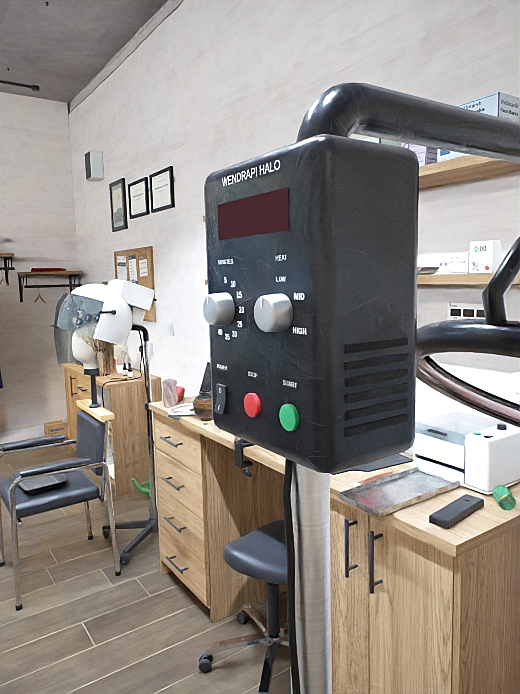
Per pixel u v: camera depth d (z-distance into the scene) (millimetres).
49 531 3236
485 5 1592
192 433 2288
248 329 435
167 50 3301
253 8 2536
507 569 1319
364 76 2004
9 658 2158
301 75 2296
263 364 422
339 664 1598
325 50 2162
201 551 2318
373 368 390
